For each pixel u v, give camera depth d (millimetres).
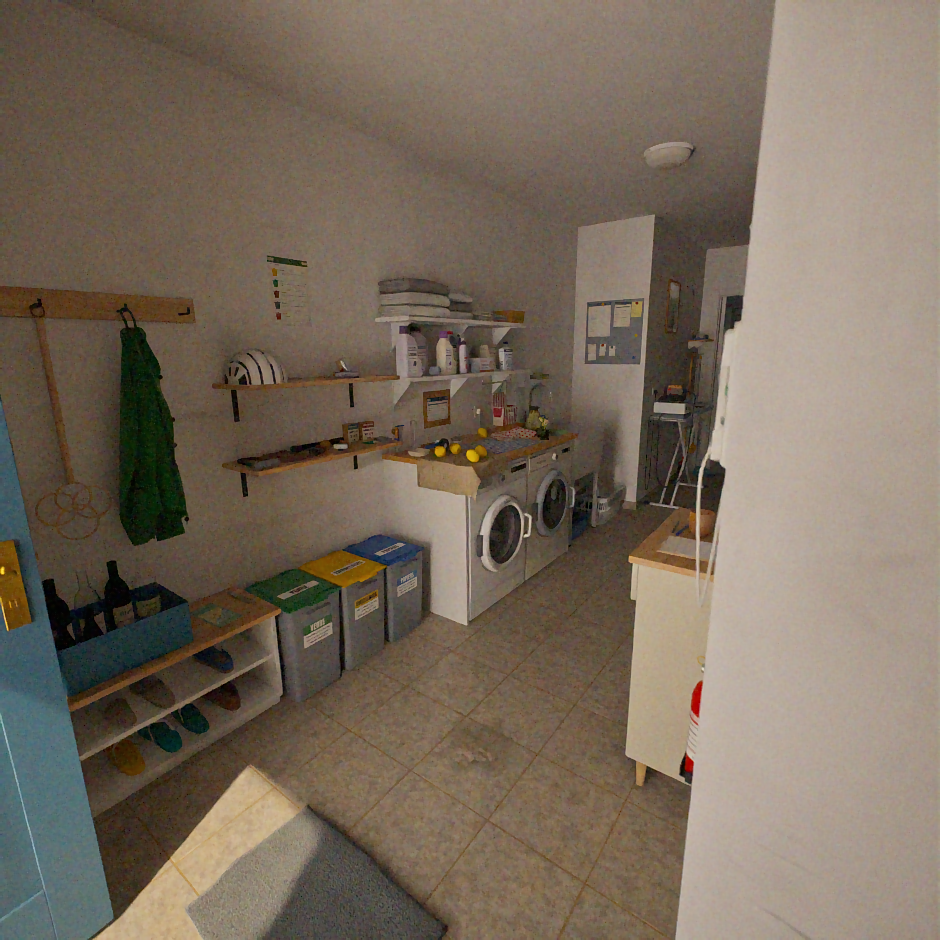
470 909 1360
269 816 1641
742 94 2189
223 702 2003
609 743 1926
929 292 539
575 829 1583
